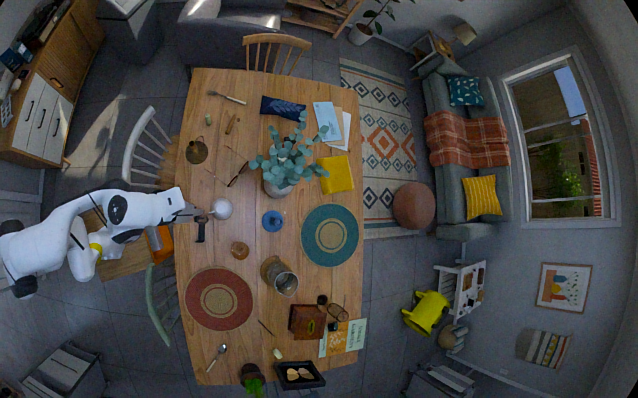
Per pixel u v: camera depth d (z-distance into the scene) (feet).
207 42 3.415
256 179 3.089
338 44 6.728
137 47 3.562
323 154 3.484
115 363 3.456
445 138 6.499
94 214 2.492
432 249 7.630
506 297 5.936
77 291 3.337
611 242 2.163
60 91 2.353
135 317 4.017
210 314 2.688
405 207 6.169
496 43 5.645
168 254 3.744
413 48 7.499
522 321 4.969
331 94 3.618
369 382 6.376
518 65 5.026
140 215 1.328
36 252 0.659
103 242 2.084
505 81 5.941
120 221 1.185
